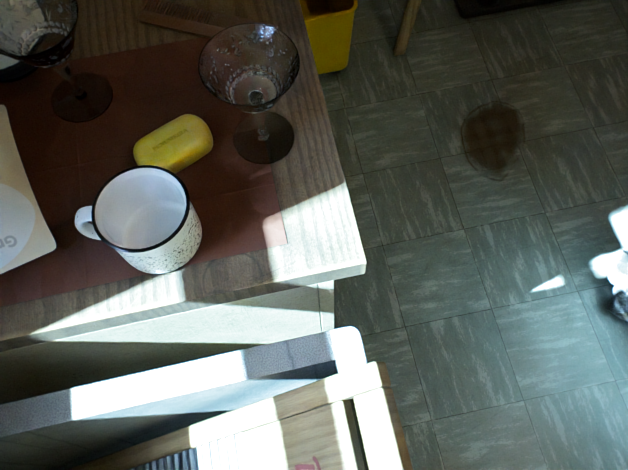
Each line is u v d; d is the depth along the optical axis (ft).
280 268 2.025
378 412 1.841
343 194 2.136
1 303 1.990
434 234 5.280
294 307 2.342
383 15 6.299
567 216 5.330
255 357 2.068
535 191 5.436
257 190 2.144
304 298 2.258
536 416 4.655
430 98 5.867
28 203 2.040
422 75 5.980
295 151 2.212
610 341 4.880
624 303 4.772
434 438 4.600
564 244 5.223
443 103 5.841
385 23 6.256
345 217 2.099
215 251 2.051
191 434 2.295
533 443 4.578
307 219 2.098
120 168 2.190
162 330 2.234
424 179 5.505
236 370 2.052
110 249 2.061
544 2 6.281
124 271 2.027
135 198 2.018
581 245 5.217
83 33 2.450
